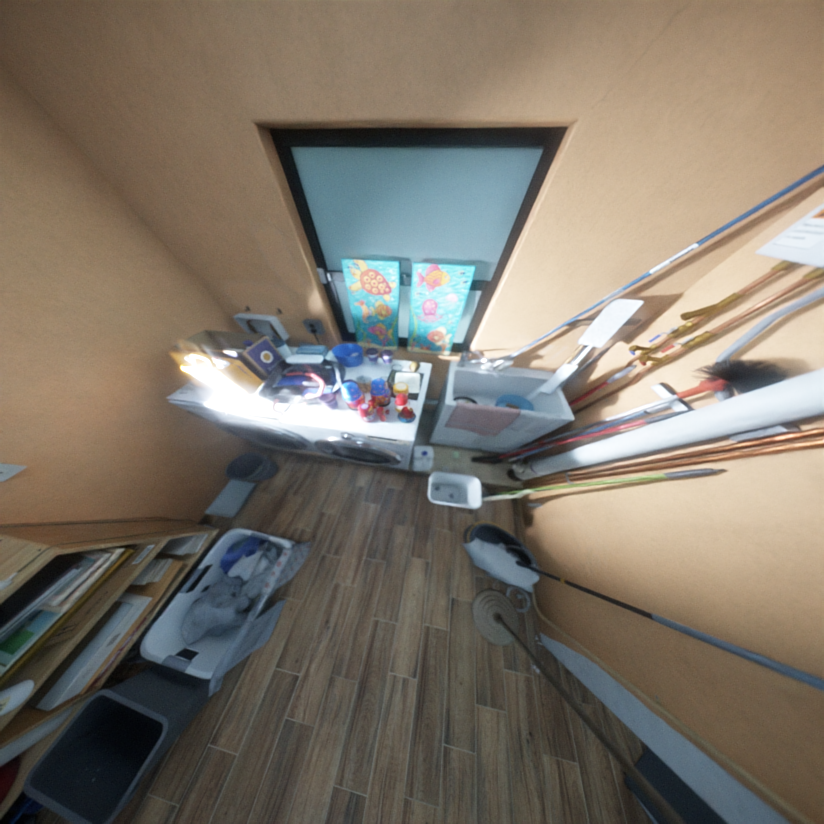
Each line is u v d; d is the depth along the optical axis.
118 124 0.657
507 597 1.217
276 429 1.161
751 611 0.511
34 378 0.739
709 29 0.409
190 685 0.871
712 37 0.415
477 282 0.980
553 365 1.293
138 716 0.853
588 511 1.012
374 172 0.728
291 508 1.553
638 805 0.814
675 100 0.478
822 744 0.402
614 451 0.839
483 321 1.125
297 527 1.466
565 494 1.179
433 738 0.906
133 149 0.704
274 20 0.470
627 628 0.750
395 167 0.709
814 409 0.443
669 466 0.719
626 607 0.671
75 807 0.624
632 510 0.822
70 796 0.640
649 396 0.857
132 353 0.964
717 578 0.574
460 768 0.860
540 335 1.111
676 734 0.582
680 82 0.459
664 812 0.414
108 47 0.535
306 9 0.453
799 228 0.515
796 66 0.426
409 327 1.238
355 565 1.322
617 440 0.823
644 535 0.764
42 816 0.780
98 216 0.791
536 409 1.350
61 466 0.840
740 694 0.500
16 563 0.602
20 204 0.649
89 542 0.719
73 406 0.835
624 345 1.026
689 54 0.432
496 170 0.679
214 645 0.983
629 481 0.791
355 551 1.374
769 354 0.574
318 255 0.981
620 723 0.940
